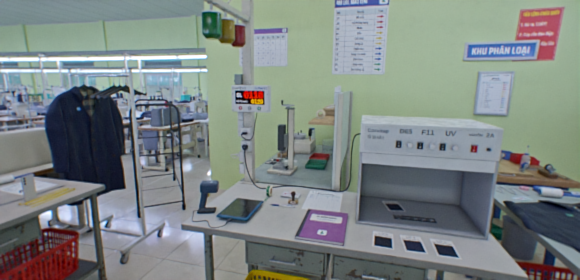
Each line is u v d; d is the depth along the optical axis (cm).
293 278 181.4
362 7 297.1
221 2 145.1
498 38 272.1
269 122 345.7
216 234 134.5
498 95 278.9
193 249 259.5
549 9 258.8
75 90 237.3
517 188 194.4
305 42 318.5
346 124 279.0
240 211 147.5
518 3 263.7
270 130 347.2
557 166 278.2
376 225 138.7
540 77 269.2
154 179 451.0
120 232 264.0
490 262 111.1
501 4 267.0
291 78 329.6
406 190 168.1
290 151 221.1
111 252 253.3
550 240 128.4
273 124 344.9
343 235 127.1
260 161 357.7
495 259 113.1
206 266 145.6
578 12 254.5
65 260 194.7
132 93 234.4
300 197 174.2
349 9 300.7
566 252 119.4
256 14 327.0
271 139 348.9
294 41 321.4
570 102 266.9
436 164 126.9
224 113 358.9
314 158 257.3
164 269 230.7
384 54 299.6
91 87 253.1
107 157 270.8
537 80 270.2
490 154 120.7
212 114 363.4
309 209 153.8
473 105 287.0
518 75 273.2
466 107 288.9
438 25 282.7
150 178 455.6
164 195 386.0
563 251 120.1
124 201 364.3
